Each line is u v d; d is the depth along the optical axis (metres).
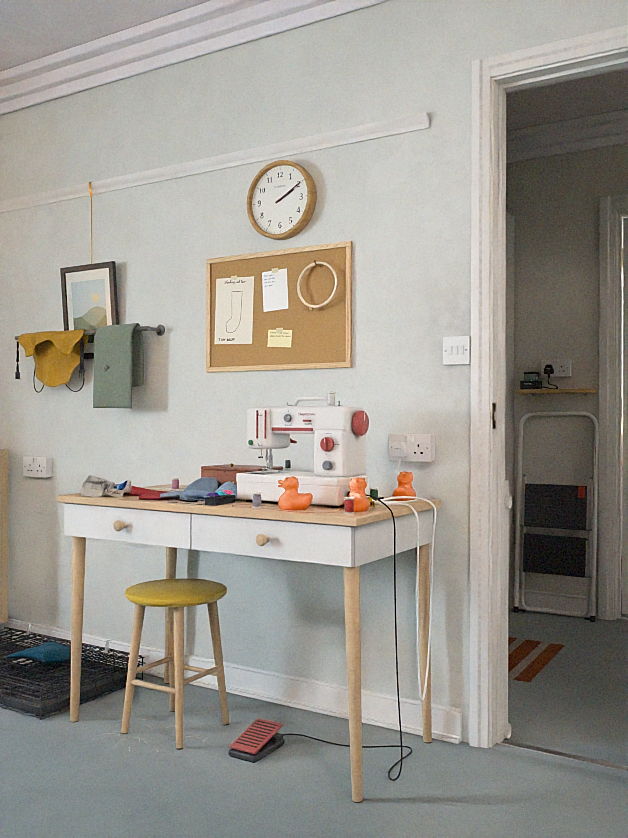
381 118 2.636
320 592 2.753
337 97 2.722
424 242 2.557
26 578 3.532
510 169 4.273
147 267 3.167
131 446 3.209
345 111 2.706
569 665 3.256
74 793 2.135
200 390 3.027
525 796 2.126
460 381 2.493
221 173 2.978
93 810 2.043
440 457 2.527
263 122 2.880
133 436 3.204
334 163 2.728
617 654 3.410
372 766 2.306
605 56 2.279
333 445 2.282
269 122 2.867
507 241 4.147
